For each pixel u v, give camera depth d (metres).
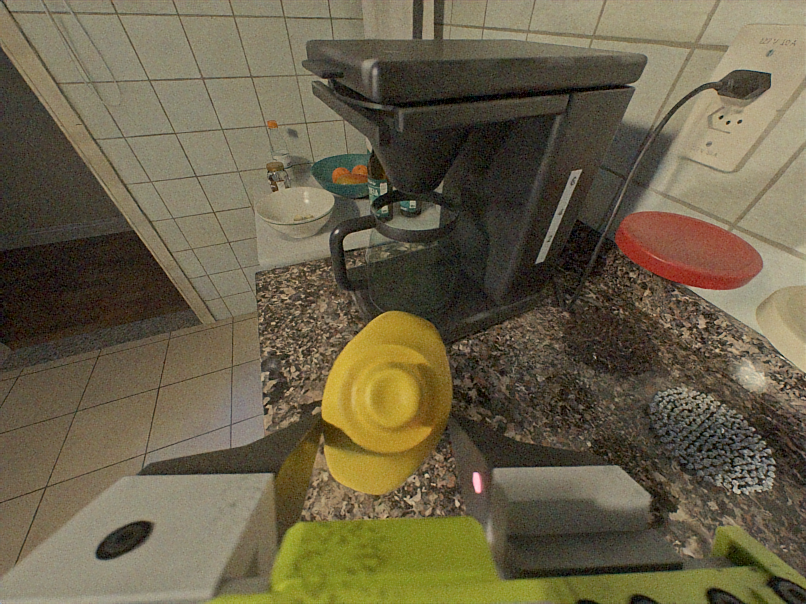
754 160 0.316
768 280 0.329
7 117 1.644
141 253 2.019
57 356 1.417
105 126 0.953
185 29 0.883
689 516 0.266
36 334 1.508
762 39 0.282
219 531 0.061
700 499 0.276
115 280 1.816
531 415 0.330
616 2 0.394
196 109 1.010
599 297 0.472
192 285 1.414
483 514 0.089
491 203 0.343
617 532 0.075
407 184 0.283
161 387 1.315
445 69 0.173
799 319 0.213
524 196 0.295
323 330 0.411
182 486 0.072
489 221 0.356
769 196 0.313
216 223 1.274
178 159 1.080
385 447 0.104
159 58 0.901
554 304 0.458
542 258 0.357
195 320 1.600
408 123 0.183
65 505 0.998
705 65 0.332
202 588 0.050
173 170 1.096
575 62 0.209
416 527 0.050
